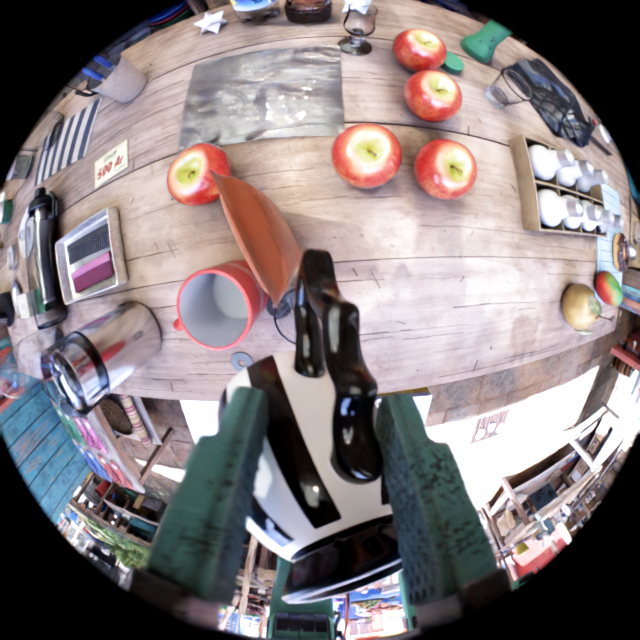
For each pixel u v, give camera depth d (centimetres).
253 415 7.0
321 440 8.2
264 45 21.4
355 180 23.4
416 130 26.0
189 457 5.1
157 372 35.8
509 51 17.3
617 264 27.1
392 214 29.5
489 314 33.2
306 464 7.5
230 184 12.1
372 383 7.2
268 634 8.4
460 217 29.3
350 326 8.4
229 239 30.3
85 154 24.4
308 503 6.6
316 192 28.8
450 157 21.2
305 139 26.8
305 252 10.6
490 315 33.2
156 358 35.1
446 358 35.0
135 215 28.8
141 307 31.3
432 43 16.0
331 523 6.2
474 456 162.0
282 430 8.8
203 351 34.6
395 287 32.1
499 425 151.7
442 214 29.3
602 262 29.5
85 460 89.2
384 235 30.2
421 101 20.2
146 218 29.0
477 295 32.3
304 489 6.9
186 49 20.1
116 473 89.1
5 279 29.7
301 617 11.8
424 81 18.2
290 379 11.1
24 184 22.9
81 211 27.7
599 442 157.8
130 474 90.8
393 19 18.7
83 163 25.0
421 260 31.1
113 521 192.2
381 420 8.4
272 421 9.2
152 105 23.5
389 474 6.5
